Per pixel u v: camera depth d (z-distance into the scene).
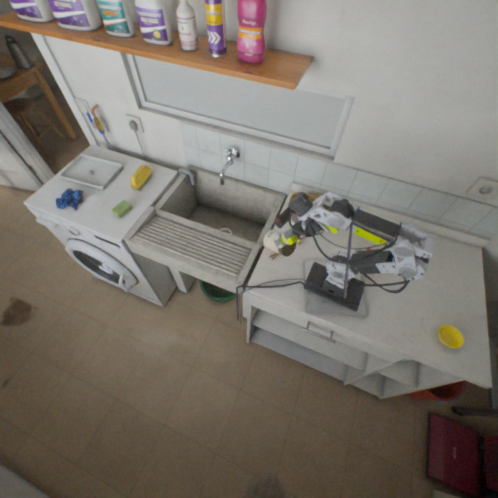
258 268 1.141
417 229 0.729
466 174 1.014
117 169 1.541
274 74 0.844
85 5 0.959
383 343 0.976
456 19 0.723
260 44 0.836
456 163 0.999
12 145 2.226
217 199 1.673
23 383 1.692
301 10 0.837
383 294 1.081
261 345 1.832
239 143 1.315
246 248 1.268
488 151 0.929
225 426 1.578
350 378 1.570
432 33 0.762
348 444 1.536
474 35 0.733
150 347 1.818
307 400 1.655
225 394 1.668
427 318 1.028
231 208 1.686
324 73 0.944
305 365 1.764
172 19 1.006
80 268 2.145
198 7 0.942
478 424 1.594
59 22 1.017
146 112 1.403
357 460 1.497
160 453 1.506
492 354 1.571
